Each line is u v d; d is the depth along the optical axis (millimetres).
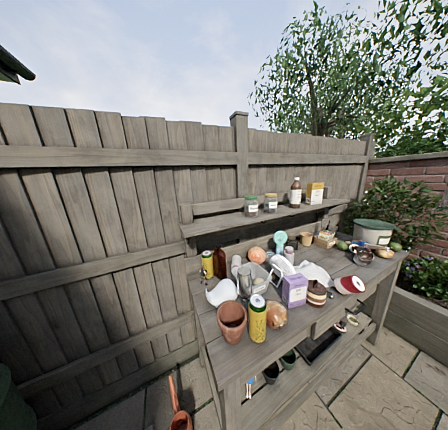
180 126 761
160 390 954
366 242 946
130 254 764
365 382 940
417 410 821
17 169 555
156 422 828
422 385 914
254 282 686
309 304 600
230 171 941
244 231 1065
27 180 573
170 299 947
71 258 680
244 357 439
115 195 709
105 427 820
